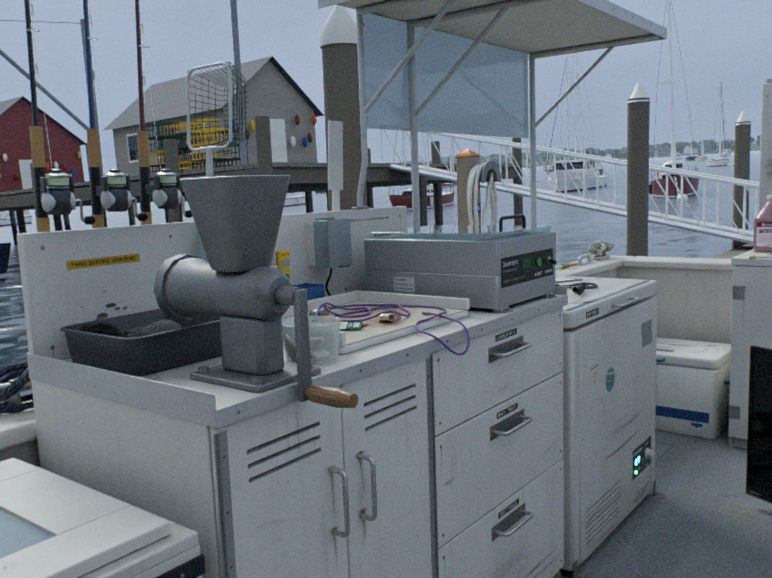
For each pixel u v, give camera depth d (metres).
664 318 3.965
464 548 1.729
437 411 1.606
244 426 1.165
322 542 1.328
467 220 3.722
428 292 1.946
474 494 1.753
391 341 1.551
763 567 2.302
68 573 0.969
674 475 3.036
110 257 1.561
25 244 1.417
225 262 1.237
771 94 3.445
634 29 2.588
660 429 3.575
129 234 1.594
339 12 5.118
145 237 1.626
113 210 1.513
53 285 1.466
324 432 1.317
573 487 2.226
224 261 1.237
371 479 1.378
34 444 1.514
